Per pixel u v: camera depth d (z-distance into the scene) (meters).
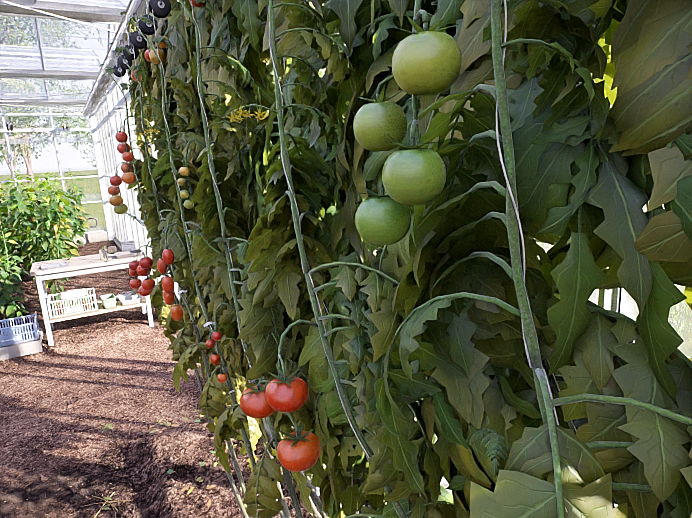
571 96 0.504
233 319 1.671
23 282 6.811
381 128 0.438
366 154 0.965
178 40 1.916
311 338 1.263
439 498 1.053
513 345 0.646
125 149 2.169
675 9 0.430
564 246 0.660
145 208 2.362
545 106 0.519
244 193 1.484
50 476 2.605
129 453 2.767
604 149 0.496
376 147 0.452
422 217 0.626
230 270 1.342
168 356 4.146
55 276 4.311
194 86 1.937
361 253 1.019
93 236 10.083
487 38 0.508
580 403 0.565
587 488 0.364
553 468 0.373
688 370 0.497
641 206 0.467
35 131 9.268
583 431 0.552
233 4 1.342
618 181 0.483
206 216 1.475
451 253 0.607
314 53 0.928
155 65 2.272
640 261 0.467
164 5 1.673
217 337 1.287
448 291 0.635
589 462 0.377
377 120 0.436
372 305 0.786
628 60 0.450
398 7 0.738
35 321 4.293
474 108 0.560
